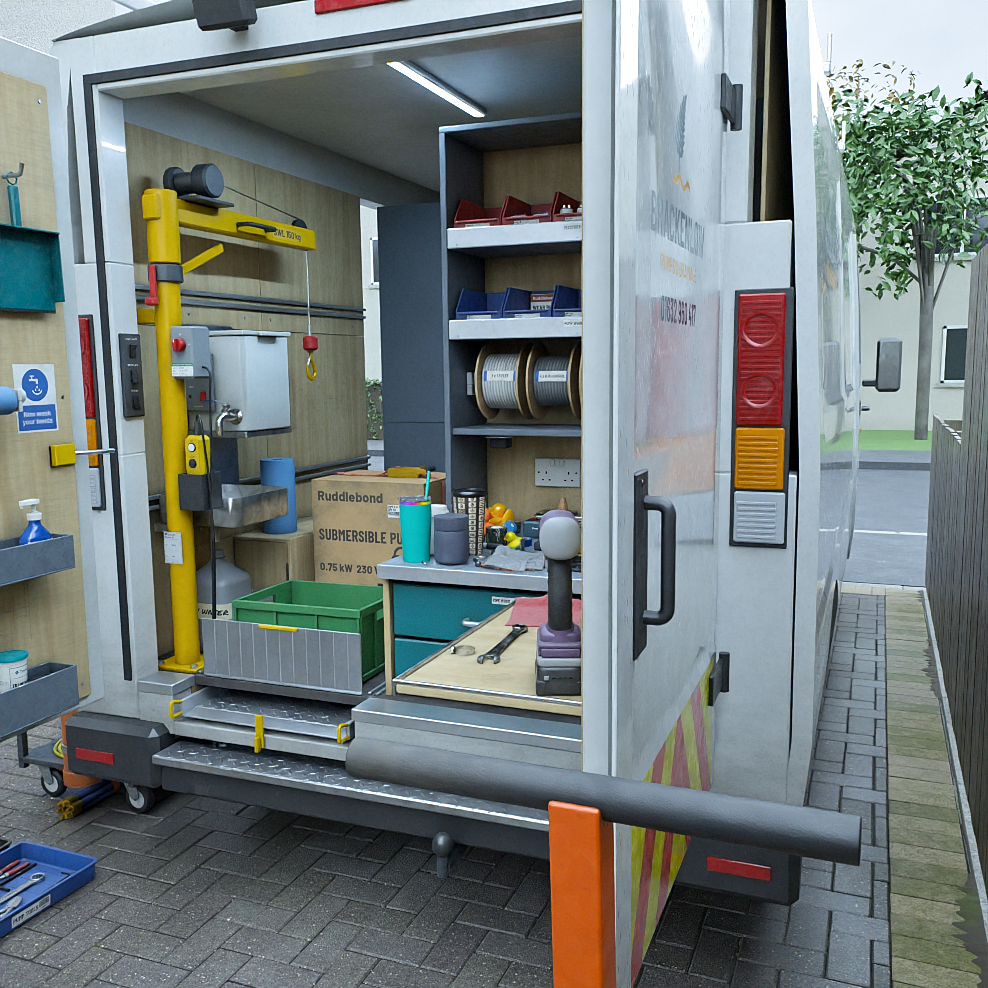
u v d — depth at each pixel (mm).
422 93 2853
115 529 2606
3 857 2799
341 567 3108
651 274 1300
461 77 2700
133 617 2636
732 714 2055
